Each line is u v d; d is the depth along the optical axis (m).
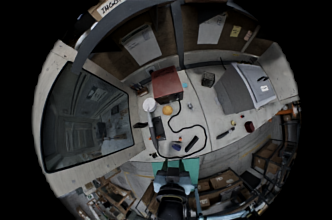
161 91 0.314
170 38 0.210
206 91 0.372
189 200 0.586
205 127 0.357
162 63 0.378
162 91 0.313
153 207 0.489
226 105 0.281
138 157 0.450
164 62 0.372
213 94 0.358
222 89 0.271
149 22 0.099
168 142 0.405
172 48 0.284
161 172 0.138
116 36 0.112
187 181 0.101
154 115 0.446
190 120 0.385
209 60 0.360
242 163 0.749
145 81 0.496
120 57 0.244
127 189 1.479
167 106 0.396
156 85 0.326
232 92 0.206
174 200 0.059
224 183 0.588
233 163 0.843
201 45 0.250
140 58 0.311
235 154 0.866
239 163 0.783
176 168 0.132
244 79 0.119
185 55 0.326
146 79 0.497
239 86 0.152
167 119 0.421
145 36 0.172
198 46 0.262
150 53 0.295
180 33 0.170
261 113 0.210
